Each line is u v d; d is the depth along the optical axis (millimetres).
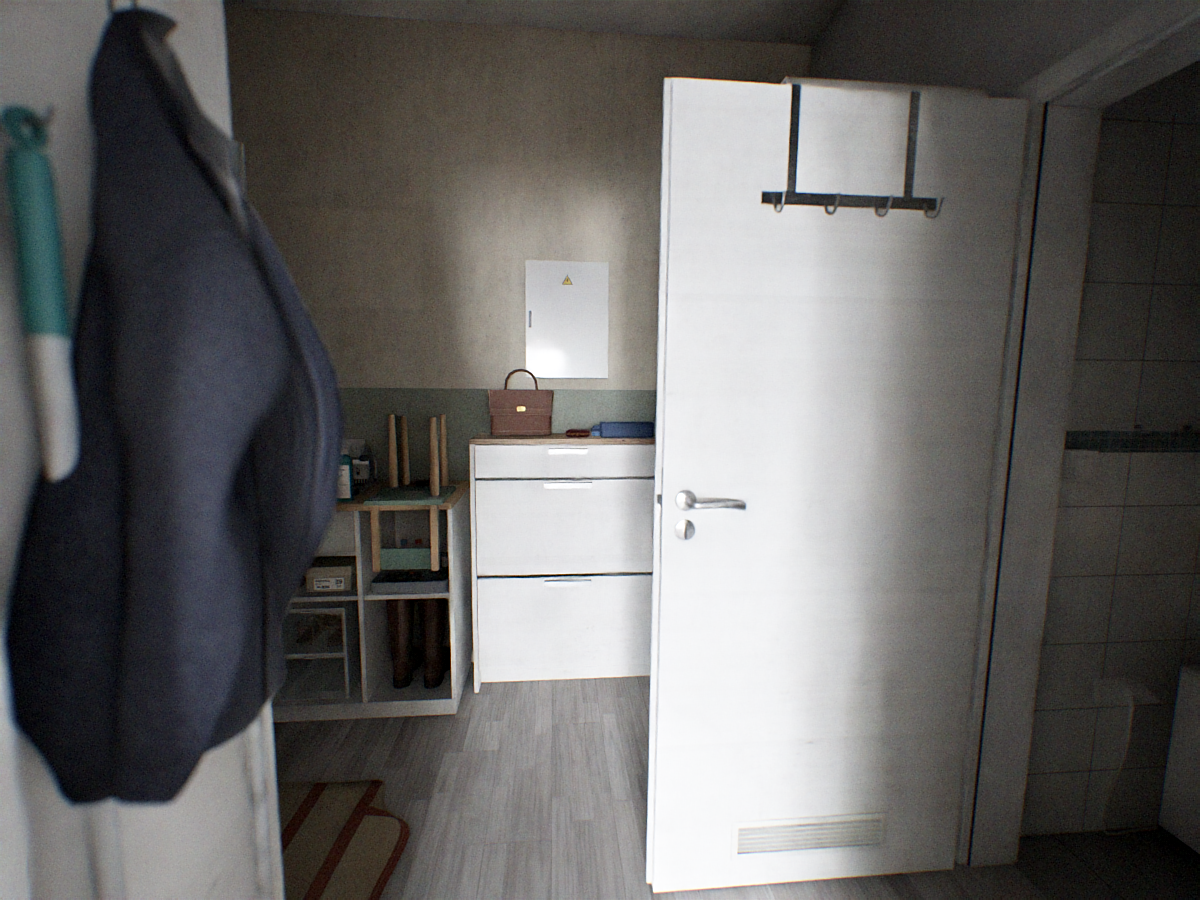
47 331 406
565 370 2250
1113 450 1403
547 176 2237
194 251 461
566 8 2056
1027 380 1272
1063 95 1161
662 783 1305
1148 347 1377
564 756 1834
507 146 2209
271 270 532
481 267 2257
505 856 1444
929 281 1213
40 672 401
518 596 2170
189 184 474
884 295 1208
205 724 446
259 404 460
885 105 1158
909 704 1340
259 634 564
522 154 2218
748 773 1323
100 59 451
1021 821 1517
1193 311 1376
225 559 431
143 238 440
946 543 1296
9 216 416
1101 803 1535
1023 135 1192
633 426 2174
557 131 2220
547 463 2116
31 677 400
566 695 2194
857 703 1326
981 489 1287
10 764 293
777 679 1299
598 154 2245
